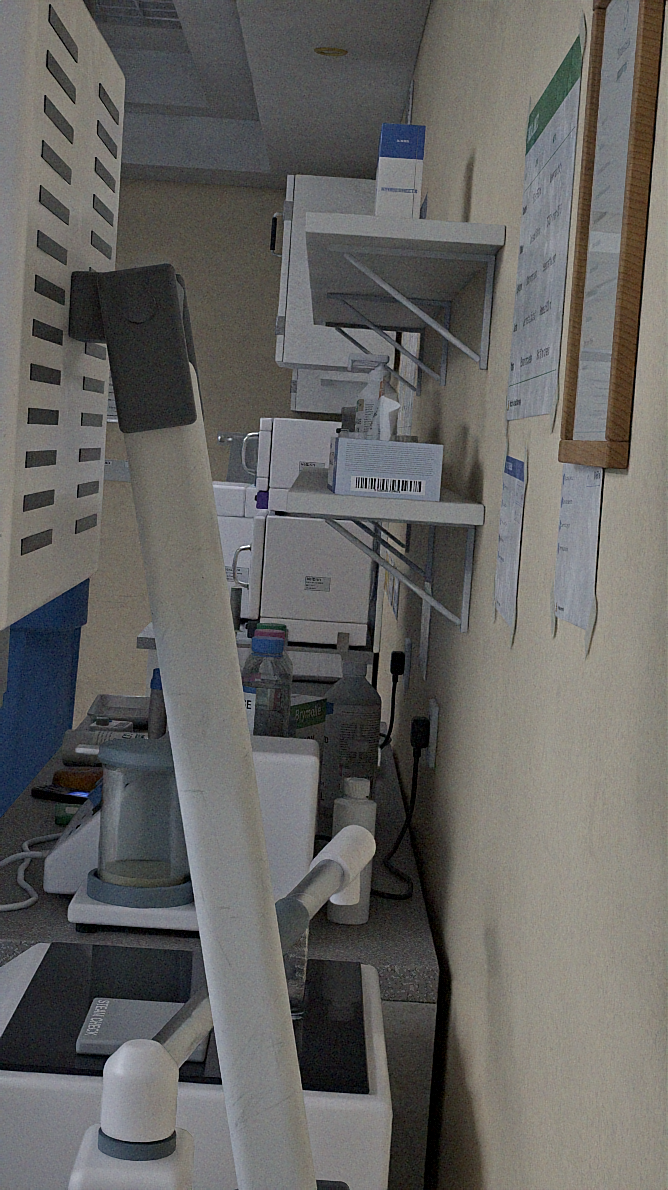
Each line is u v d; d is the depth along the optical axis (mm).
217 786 836
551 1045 1336
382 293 2953
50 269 759
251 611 5099
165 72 7622
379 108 6168
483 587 2115
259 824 846
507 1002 1618
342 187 5010
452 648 2511
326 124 6557
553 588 1479
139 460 826
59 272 785
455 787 2310
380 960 2167
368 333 5039
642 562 1099
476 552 2238
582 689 1303
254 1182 849
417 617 3389
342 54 5304
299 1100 853
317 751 2228
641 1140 984
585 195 1381
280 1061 846
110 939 2178
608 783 1166
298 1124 850
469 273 2507
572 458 1327
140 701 3939
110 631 8531
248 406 8458
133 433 825
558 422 1538
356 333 5039
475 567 2238
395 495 2180
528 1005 1477
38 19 691
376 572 5519
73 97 789
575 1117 1207
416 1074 2160
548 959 1382
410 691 3453
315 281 2810
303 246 5022
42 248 731
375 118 6365
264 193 8389
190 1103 1641
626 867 1083
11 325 694
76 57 790
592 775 1232
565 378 1399
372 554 2273
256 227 8400
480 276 2464
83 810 2511
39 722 6001
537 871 1478
